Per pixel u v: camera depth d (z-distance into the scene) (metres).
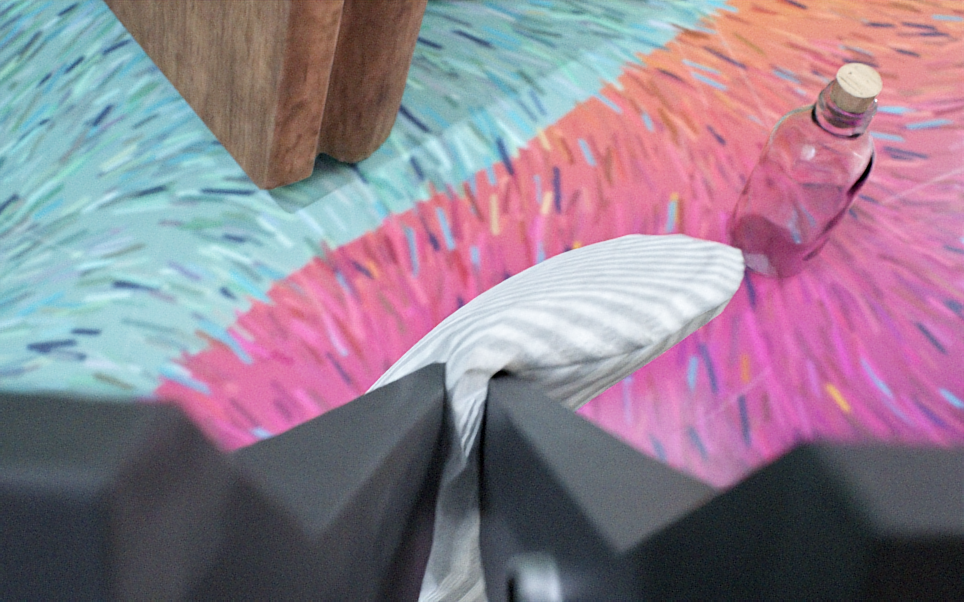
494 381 0.094
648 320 0.107
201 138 0.392
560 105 0.404
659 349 0.109
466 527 0.098
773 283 0.357
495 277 0.357
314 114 0.337
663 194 0.379
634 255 0.137
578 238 0.367
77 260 0.359
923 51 0.424
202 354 0.339
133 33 0.394
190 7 0.343
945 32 0.431
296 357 0.338
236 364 0.337
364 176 0.382
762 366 0.338
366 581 0.061
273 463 0.060
